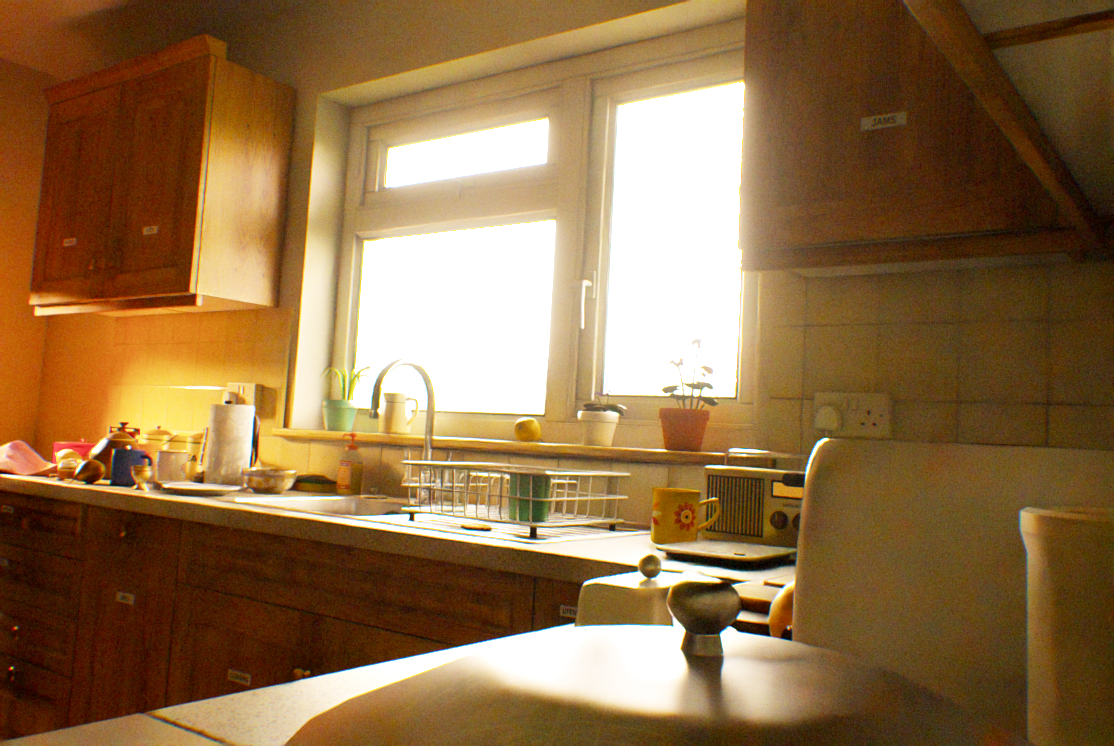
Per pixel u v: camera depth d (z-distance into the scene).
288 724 0.577
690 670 0.202
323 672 1.870
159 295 2.865
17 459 2.741
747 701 0.184
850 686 0.201
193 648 2.126
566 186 2.570
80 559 2.444
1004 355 1.760
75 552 2.444
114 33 3.435
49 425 3.776
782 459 1.988
